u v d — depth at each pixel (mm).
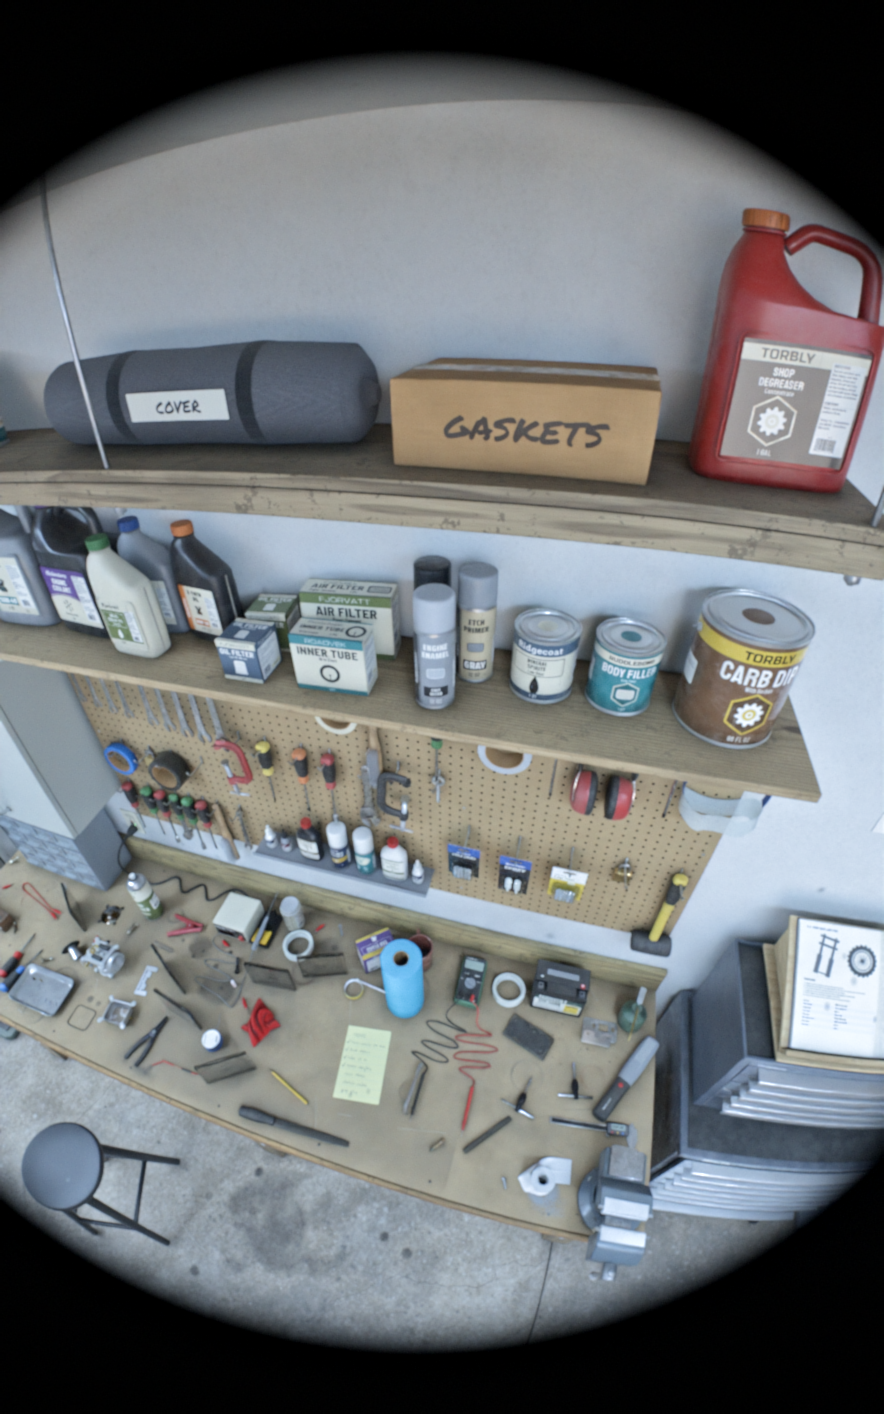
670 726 883
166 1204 1853
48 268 843
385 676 1009
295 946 1794
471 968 1689
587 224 642
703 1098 1301
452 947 1780
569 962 1658
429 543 982
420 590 838
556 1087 1443
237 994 1669
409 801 1399
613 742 858
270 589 1143
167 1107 2142
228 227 749
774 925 1337
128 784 1715
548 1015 1600
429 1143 1347
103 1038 1551
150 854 2023
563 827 1298
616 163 588
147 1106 2141
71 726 1557
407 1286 1660
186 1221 1810
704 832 1184
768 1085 1104
